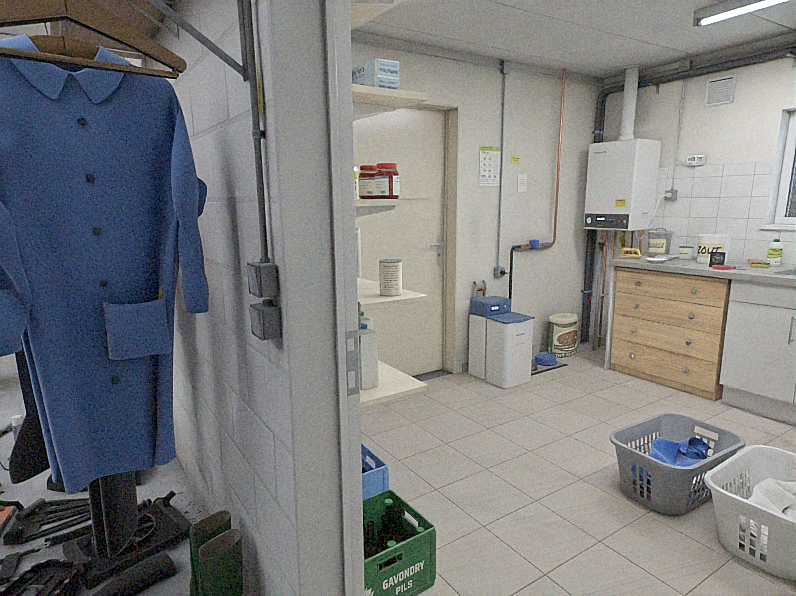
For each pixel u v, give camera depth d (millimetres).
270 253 1175
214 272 1641
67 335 1272
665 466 2160
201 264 1353
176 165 1266
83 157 1221
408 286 3829
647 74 4154
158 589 1864
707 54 3800
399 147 3594
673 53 3762
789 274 3328
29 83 1149
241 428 1576
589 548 2050
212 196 1554
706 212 3915
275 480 1342
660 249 4011
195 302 1347
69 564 1891
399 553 1727
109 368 1326
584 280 4764
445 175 3841
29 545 2120
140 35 1058
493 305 3829
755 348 3208
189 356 2181
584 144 4491
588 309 4829
